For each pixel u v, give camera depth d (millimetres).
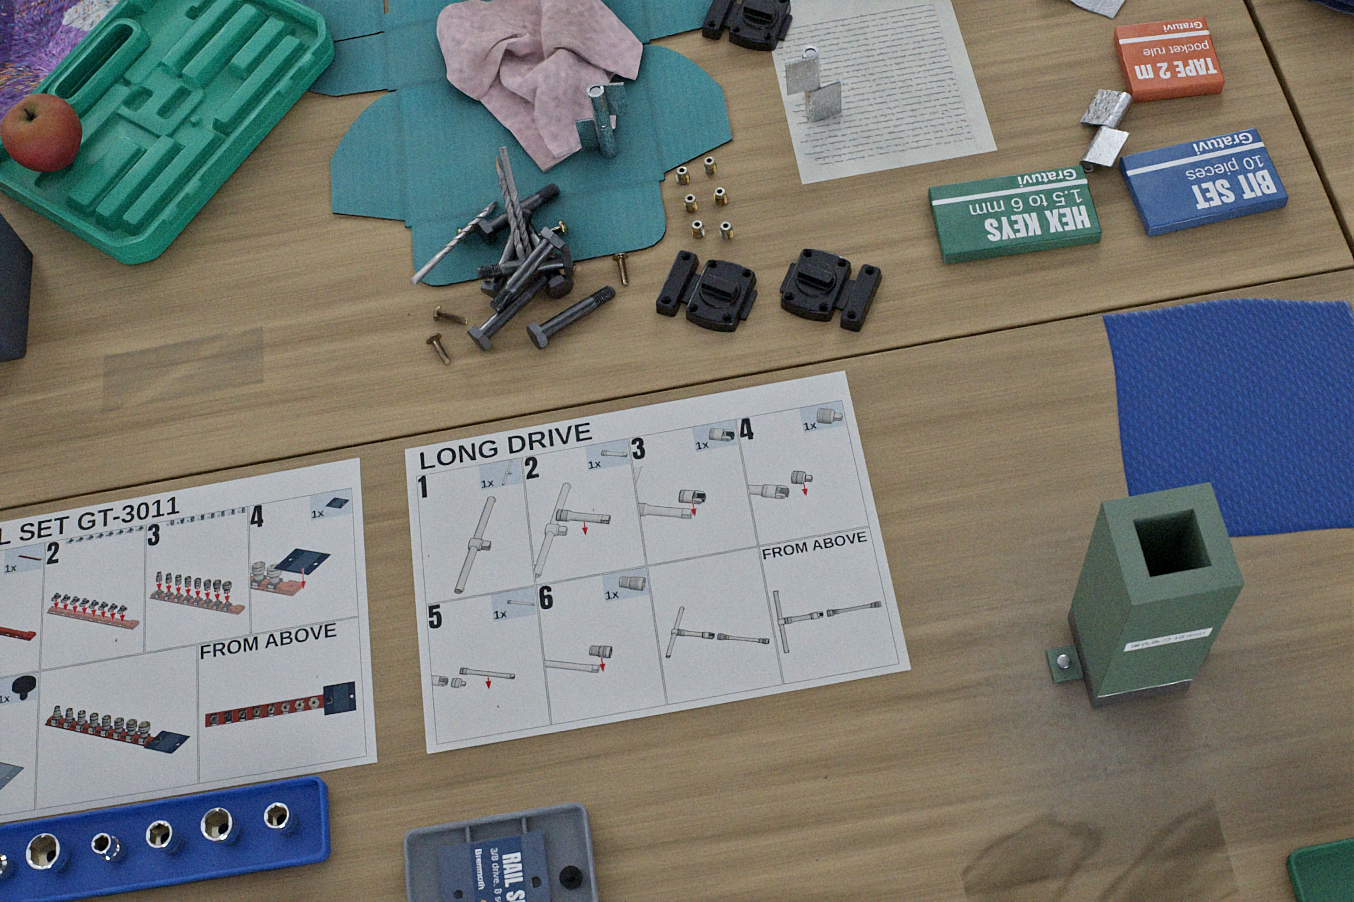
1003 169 1345
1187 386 1232
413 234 1369
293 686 1188
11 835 1150
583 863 1104
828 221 1337
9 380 1344
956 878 1077
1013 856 1080
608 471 1247
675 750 1138
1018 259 1302
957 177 1345
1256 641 1133
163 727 1183
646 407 1270
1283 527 1170
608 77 1423
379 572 1226
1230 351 1243
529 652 1183
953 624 1162
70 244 1406
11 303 1338
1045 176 1320
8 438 1317
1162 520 985
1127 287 1280
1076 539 1183
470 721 1162
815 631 1169
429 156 1407
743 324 1298
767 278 1316
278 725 1175
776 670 1158
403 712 1171
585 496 1239
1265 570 1157
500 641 1189
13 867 1133
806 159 1369
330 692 1183
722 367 1281
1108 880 1066
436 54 1462
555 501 1239
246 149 1419
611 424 1266
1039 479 1209
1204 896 1054
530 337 1306
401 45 1472
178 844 1122
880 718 1134
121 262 1383
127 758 1174
